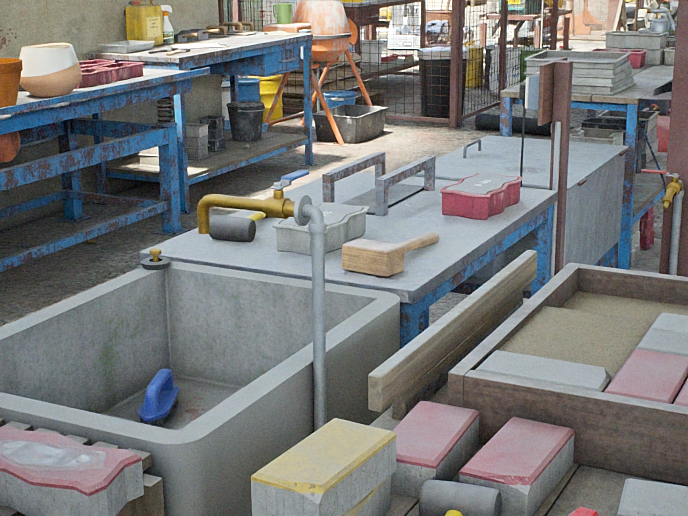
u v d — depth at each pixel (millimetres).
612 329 1963
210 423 1697
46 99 4761
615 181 3854
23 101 4890
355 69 8719
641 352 1823
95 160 5244
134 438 1654
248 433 1770
